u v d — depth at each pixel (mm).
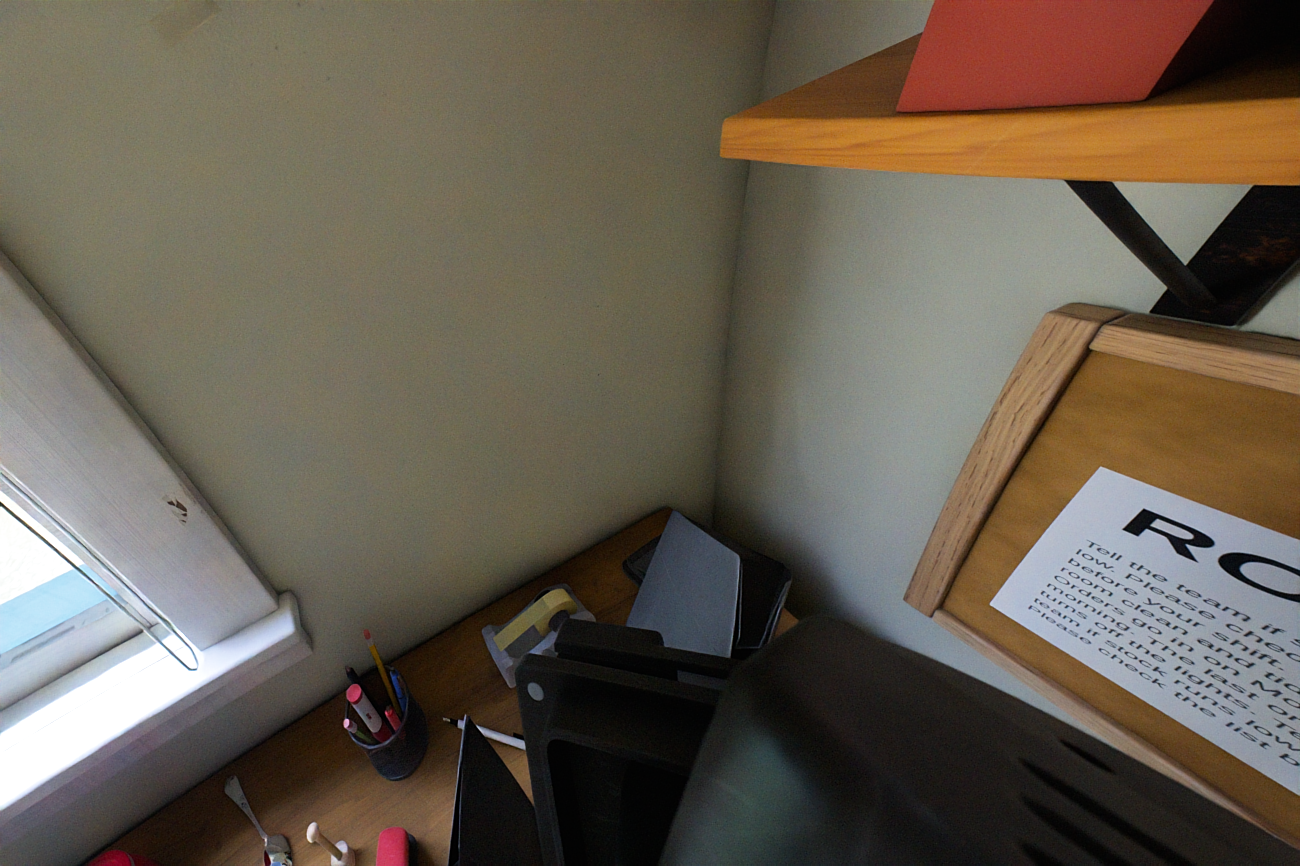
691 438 760
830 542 682
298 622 567
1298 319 338
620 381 642
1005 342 435
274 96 360
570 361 593
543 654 166
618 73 449
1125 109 172
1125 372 382
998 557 502
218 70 342
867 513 613
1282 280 335
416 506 610
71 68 317
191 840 639
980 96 196
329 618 643
